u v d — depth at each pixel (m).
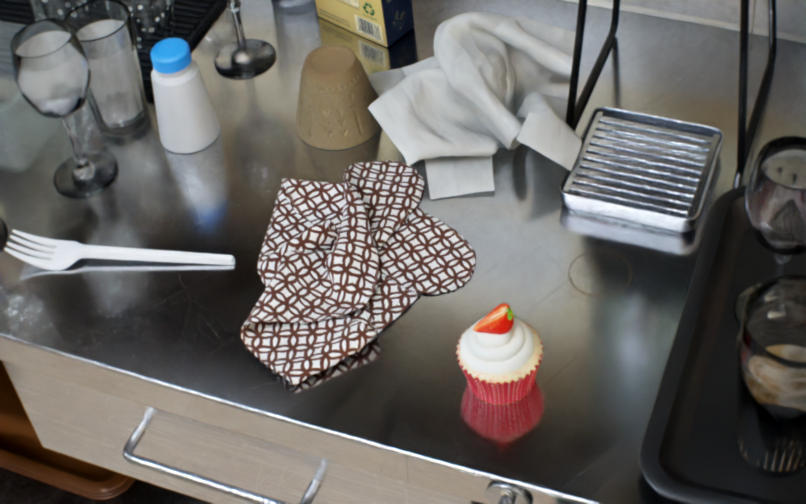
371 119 1.311
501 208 1.231
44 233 1.266
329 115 1.290
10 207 1.298
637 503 0.994
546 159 1.272
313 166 1.296
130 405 1.196
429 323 1.141
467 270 1.177
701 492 0.969
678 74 1.343
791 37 1.367
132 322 1.174
